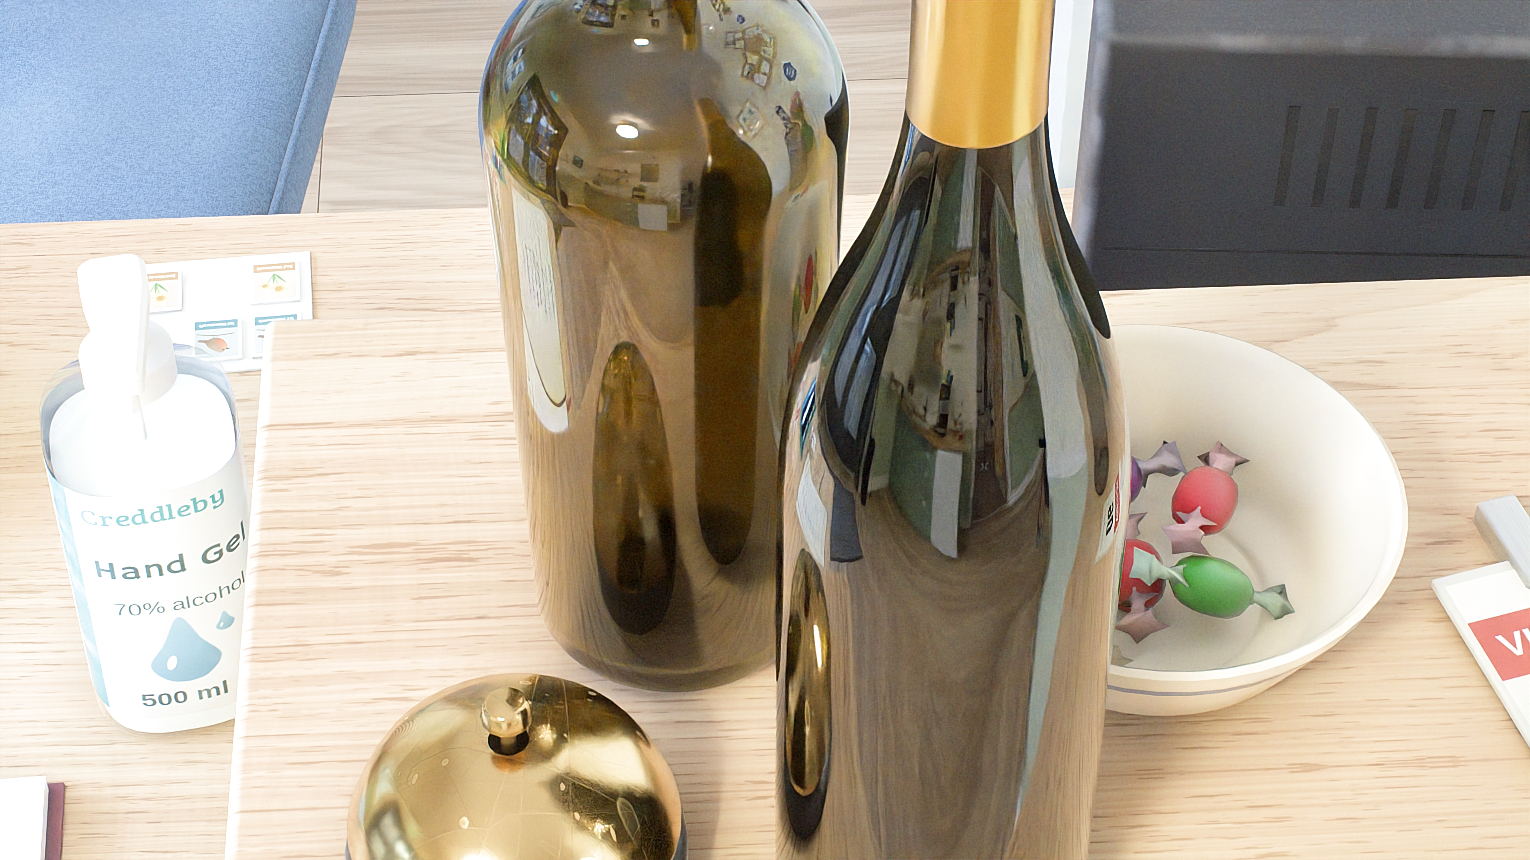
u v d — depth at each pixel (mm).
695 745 864
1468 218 1061
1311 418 899
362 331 976
